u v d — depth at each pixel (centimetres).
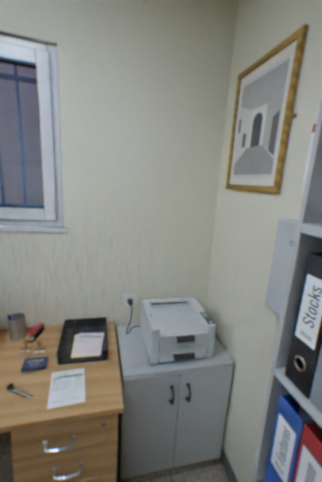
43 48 131.8
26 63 131.7
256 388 127.8
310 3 96.5
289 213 105.6
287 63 105.1
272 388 70.1
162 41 140.8
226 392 150.2
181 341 136.6
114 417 110.8
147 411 140.3
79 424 107.6
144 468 149.8
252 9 131.8
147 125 149.5
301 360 65.9
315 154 55.6
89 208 153.5
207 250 178.2
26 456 105.4
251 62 132.0
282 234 98.4
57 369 128.6
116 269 166.6
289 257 94.8
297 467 62.0
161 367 138.8
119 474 149.7
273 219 115.4
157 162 156.0
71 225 153.5
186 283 180.7
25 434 102.9
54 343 148.3
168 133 153.3
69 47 132.0
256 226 128.0
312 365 57.2
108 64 137.6
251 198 132.1
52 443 106.8
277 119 110.7
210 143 160.5
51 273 157.7
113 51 136.8
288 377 64.4
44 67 131.9
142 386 135.5
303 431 59.9
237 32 145.5
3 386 116.8
